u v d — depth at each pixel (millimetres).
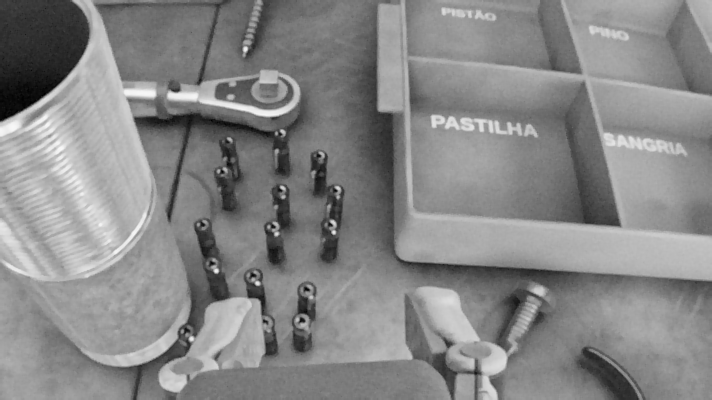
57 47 164
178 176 302
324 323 266
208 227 255
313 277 276
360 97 330
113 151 156
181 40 346
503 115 325
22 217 148
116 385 247
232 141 278
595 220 282
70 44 162
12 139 125
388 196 299
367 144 314
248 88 307
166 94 299
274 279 275
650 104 309
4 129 120
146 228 190
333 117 322
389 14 307
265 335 238
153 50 341
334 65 341
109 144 151
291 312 268
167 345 253
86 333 215
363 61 344
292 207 293
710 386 260
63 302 191
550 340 268
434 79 307
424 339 127
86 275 180
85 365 251
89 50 132
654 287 283
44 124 127
